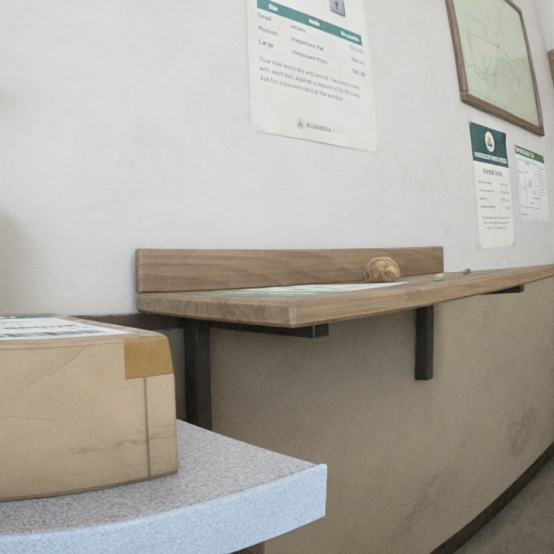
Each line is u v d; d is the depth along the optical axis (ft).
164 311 2.611
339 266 3.734
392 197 4.335
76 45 2.860
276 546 3.152
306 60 3.926
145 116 3.063
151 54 3.143
